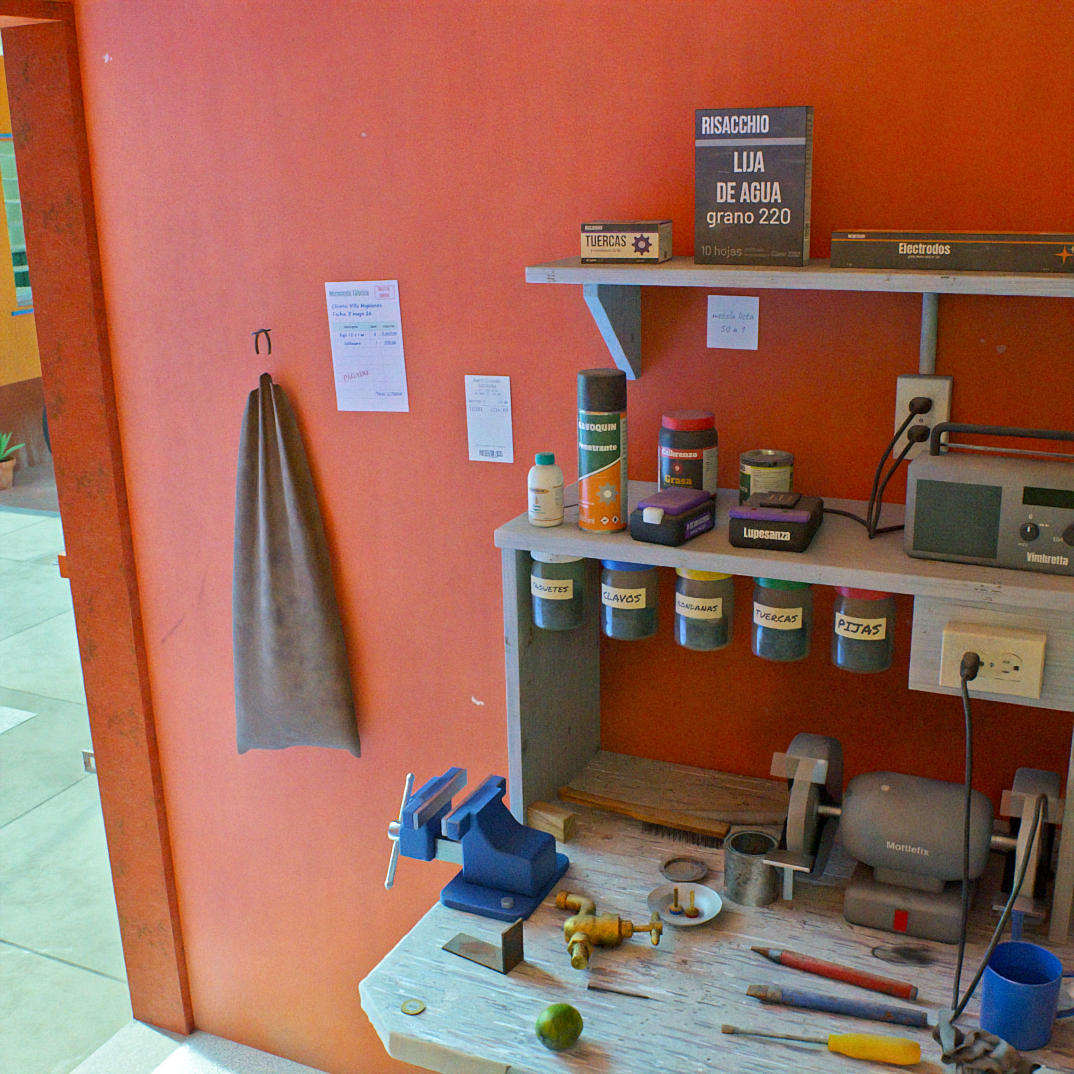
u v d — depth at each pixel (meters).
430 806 1.749
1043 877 1.588
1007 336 1.716
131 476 2.453
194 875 2.689
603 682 2.134
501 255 1.998
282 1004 2.686
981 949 1.596
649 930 1.617
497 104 1.932
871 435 1.832
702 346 1.902
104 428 2.408
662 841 1.875
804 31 1.717
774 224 1.669
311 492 2.259
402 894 2.454
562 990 1.546
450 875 2.390
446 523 2.178
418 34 1.954
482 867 1.735
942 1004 1.495
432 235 2.039
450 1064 1.455
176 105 2.177
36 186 2.318
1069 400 1.704
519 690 1.842
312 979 2.625
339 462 2.237
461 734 2.288
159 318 2.318
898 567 1.563
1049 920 1.650
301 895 2.570
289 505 2.263
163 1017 2.820
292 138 2.098
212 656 2.492
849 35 1.694
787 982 1.547
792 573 1.598
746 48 1.755
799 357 1.845
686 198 1.850
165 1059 2.734
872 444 1.835
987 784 1.900
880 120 1.708
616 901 1.728
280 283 2.186
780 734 2.023
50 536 6.626
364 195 2.071
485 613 2.195
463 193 1.996
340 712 2.338
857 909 1.641
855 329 1.800
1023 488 1.504
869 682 1.936
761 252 1.687
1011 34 1.611
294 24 2.039
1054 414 1.717
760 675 2.009
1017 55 1.615
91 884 3.414
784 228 1.664
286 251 2.164
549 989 1.548
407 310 2.096
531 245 1.972
